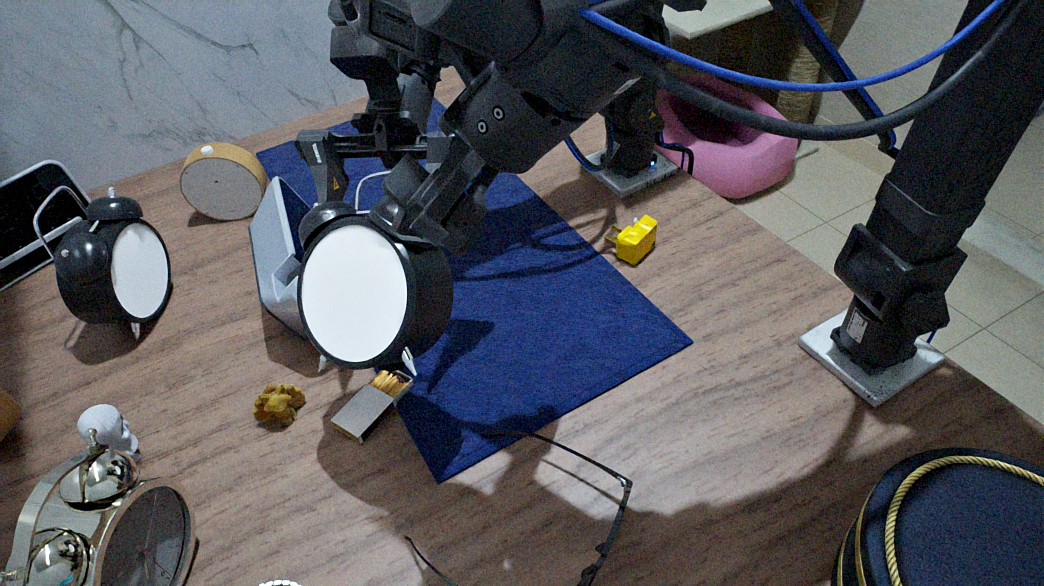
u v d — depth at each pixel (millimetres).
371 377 669
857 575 432
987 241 1770
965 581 402
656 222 746
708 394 622
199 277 799
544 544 534
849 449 571
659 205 824
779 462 567
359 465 599
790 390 618
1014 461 453
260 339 718
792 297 699
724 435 590
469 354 675
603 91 319
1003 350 1528
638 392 630
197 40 908
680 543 525
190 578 538
